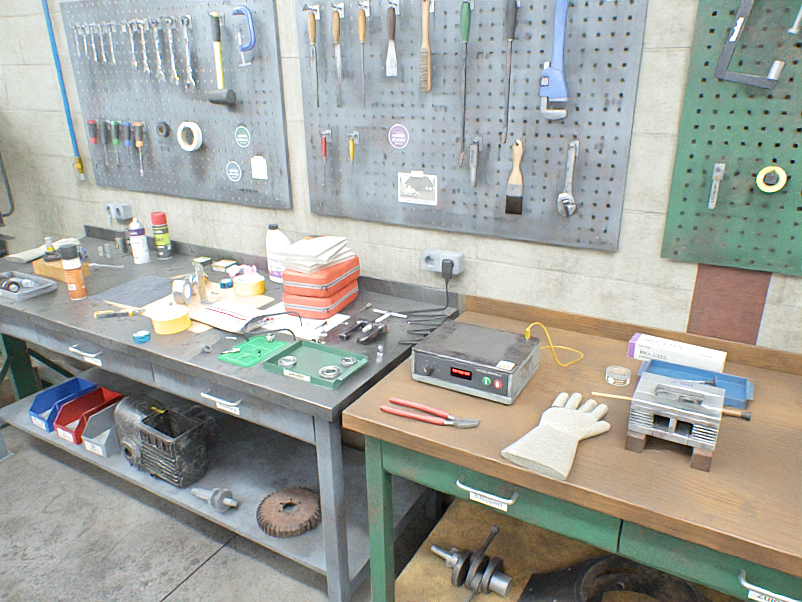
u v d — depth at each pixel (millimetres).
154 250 2784
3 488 2580
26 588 2078
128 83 2548
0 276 2262
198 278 2092
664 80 1560
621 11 1540
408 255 2142
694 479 1200
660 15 1517
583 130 1683
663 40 1532
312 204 2261
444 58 1817
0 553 2231
